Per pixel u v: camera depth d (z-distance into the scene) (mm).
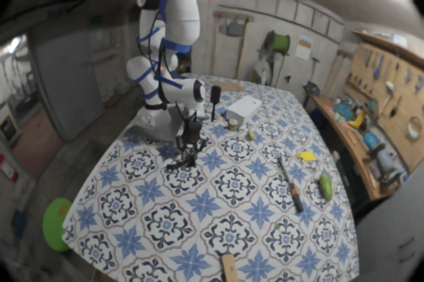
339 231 370
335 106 1141
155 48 496
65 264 459
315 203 493
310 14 1154
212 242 387
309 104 2129
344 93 1357
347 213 428
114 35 2052
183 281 277
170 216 441
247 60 1887
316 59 1569
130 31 2222
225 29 1550
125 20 1978
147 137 706
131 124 791
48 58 795
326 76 1709
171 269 303
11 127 931
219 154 678
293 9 1194
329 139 1680
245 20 1486
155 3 285
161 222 420
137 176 542
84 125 1845
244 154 691
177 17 314
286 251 353
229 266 315
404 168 363
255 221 448
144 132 724
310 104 2123
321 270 262
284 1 1147
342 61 1242
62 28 762
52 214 735
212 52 1893
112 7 1543
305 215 455
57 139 1607
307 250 342
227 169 617
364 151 737
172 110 900
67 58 1108
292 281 259
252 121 911
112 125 2018
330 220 420
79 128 1750
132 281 241
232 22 1539
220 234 410
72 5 611
